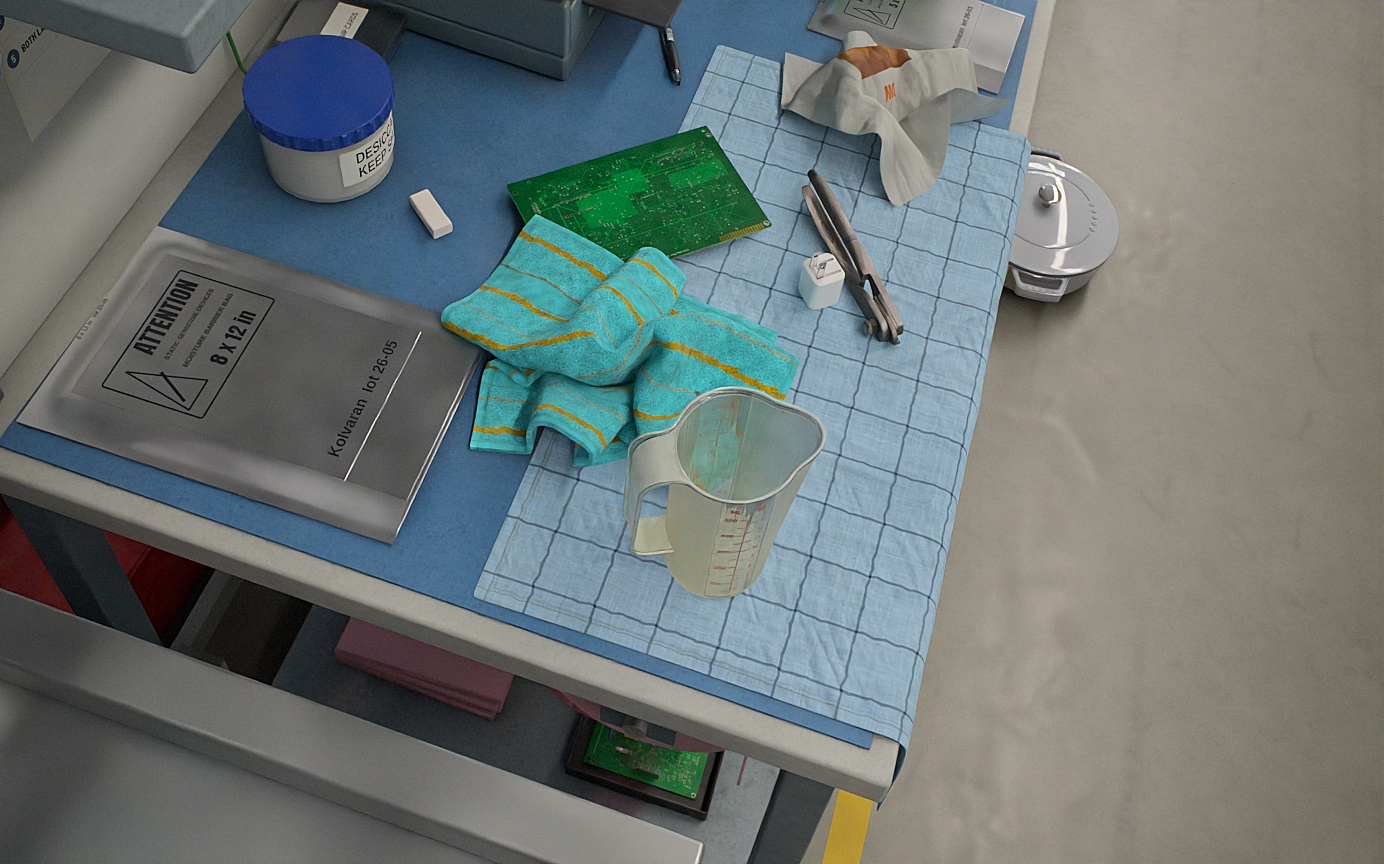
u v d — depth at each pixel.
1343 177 2.612
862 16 1.288
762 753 0.886
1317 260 2.474
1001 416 2.197
